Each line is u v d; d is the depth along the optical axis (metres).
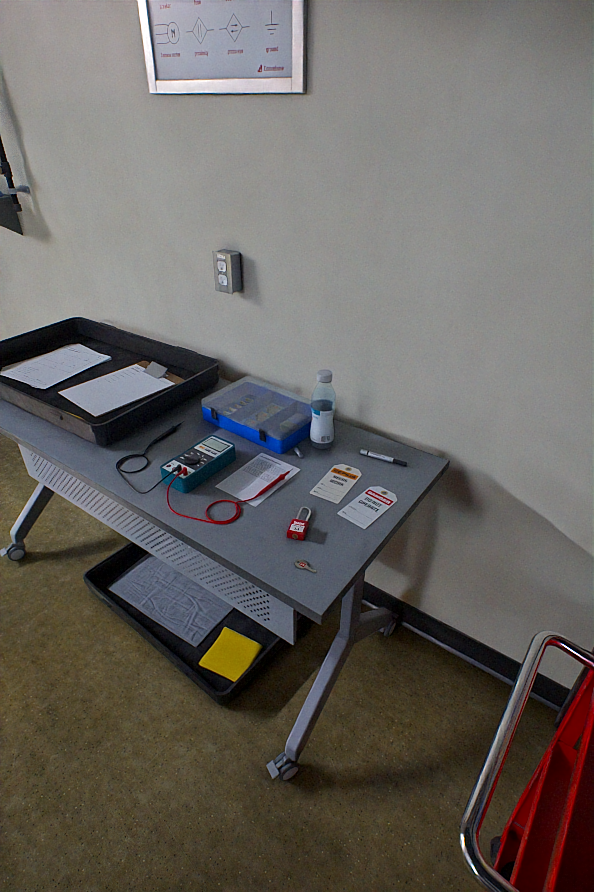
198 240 1.563
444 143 1.046
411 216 1.151
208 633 1.737
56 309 2.237
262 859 1.241
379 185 1.162
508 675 1.608
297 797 1.350
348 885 1.201
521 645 1.527
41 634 1.759
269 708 1.545
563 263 1.017
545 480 1.245
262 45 1.171
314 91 1.155
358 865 1.232
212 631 1.748
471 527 1.440
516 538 1.368
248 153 1.325
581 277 1.009
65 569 2.002
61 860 1.240
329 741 1.466
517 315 1.112
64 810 1.326
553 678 1.511
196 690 1.592
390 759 1.427
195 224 1.541
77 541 2.129
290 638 1.290
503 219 1.044
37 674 1.637
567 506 1.242
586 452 1.157
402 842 1.270
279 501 1.184
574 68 0.879
